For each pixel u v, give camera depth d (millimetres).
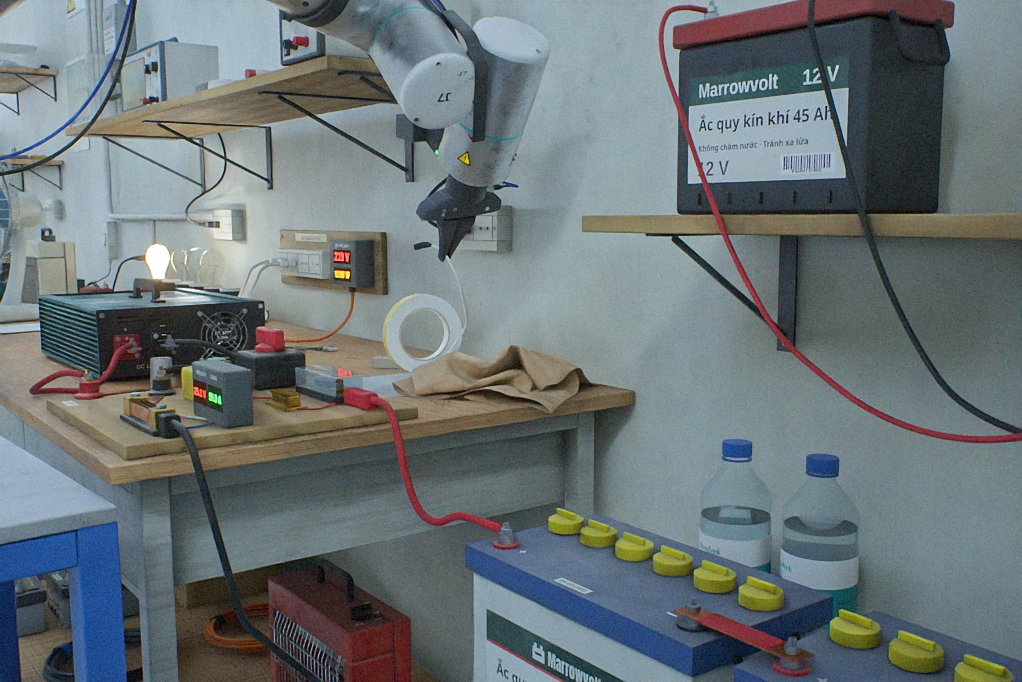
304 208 2212
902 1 891
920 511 1079
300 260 2146
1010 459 996
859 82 887
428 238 1818
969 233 750
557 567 941
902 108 913
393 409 1200
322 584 1596
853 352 1130
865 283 1111
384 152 1918
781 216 886
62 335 1647
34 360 1731
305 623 1521
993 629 1024
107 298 1726
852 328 1128
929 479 1068
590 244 1469
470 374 1397
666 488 1384
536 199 1561
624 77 1386
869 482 1127
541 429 1367
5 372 1599
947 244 1031
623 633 828
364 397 1190
